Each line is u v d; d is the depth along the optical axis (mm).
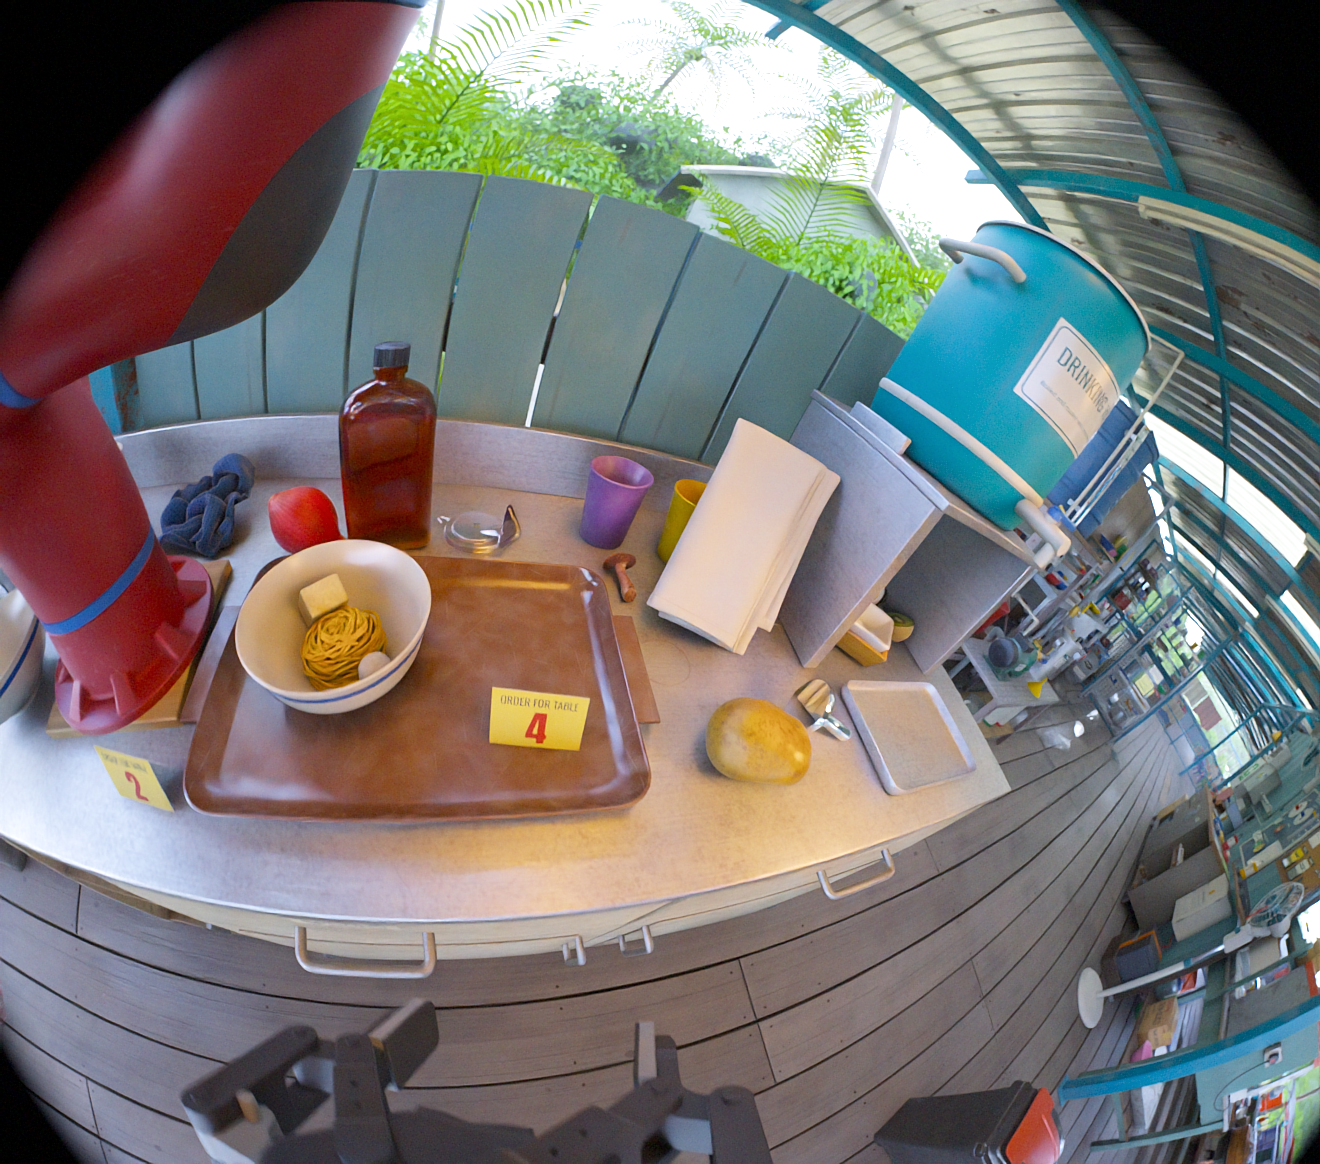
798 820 371
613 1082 720
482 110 1755
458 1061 627
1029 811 2004
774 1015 958
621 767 333
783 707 456
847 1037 953
